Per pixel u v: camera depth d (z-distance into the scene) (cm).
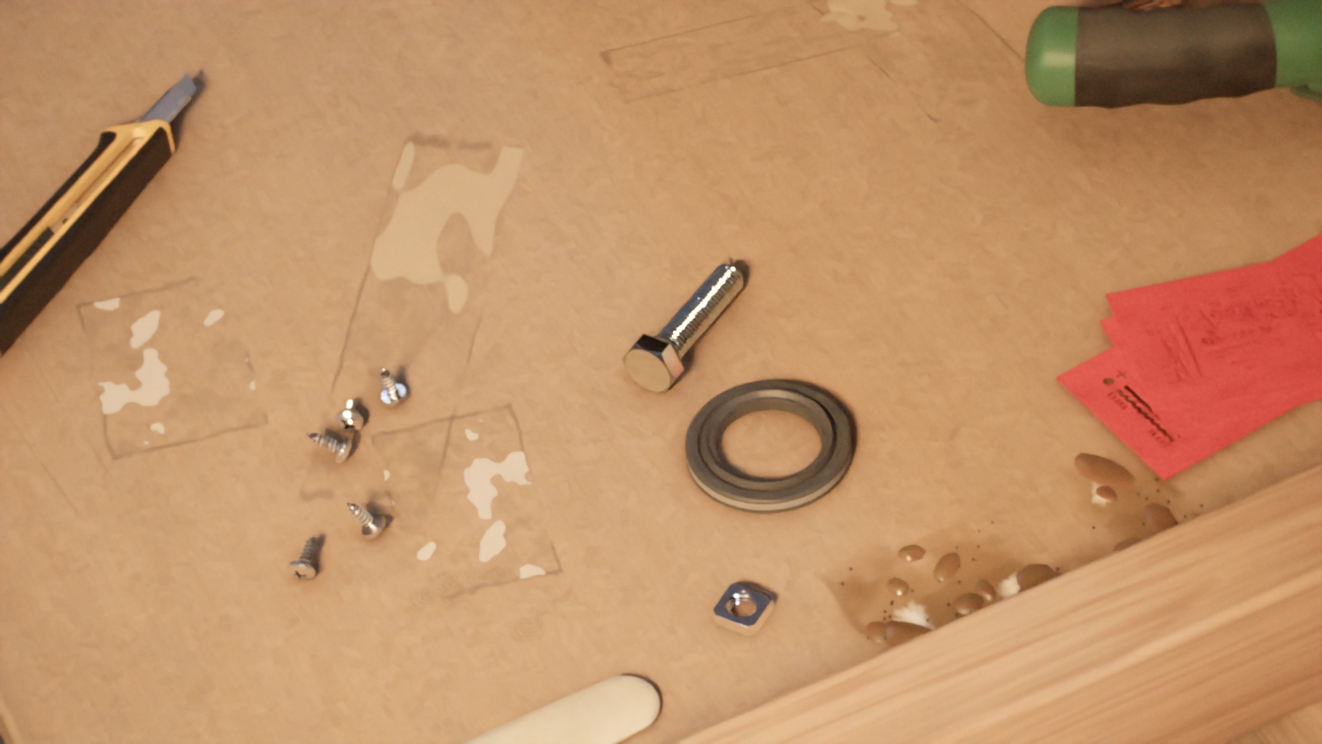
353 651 124.8
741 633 124.0
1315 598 114.0
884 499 127.7
